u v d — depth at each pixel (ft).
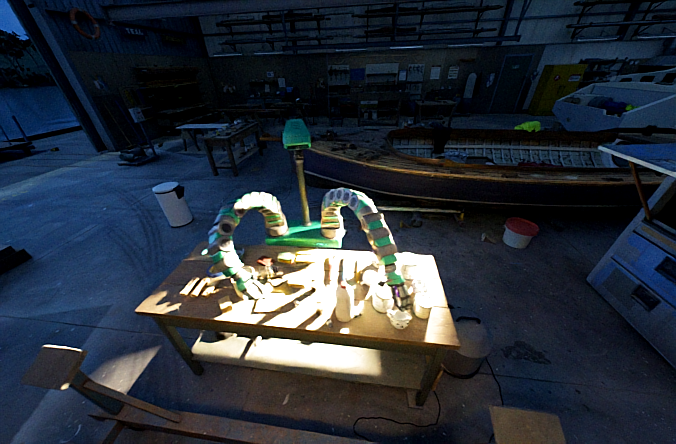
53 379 3.322
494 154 13.312
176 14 9.284
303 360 5.197
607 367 5.542
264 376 5.587
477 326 4.957
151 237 10.429
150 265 8.915
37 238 10.611
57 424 4.928
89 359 6.035
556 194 7.852
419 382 4.775
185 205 11.002
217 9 9.031
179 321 4.400
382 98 26.491
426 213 11.090
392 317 3.709
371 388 5.317
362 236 10.059
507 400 5.058
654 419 4.725
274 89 34.515
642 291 6.002
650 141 10.107
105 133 21.010
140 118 18.408
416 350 3.916
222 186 14.797
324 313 4.009
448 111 33.182
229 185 14.896
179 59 28.676
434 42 26.811
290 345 5.487
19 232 11.062
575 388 5.207
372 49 31.055
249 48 32.782
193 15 9.139
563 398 5.060
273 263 5.035
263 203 4.489
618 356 5.739
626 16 26.422
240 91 35.265
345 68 31.898
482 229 10.238
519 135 12.508
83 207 12.971
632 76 17.668
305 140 4.656
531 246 9.214
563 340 6.102
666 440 4.462
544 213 10.162
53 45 17.572
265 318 3.961
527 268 8.247
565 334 6.234
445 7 26.523
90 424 4.913
